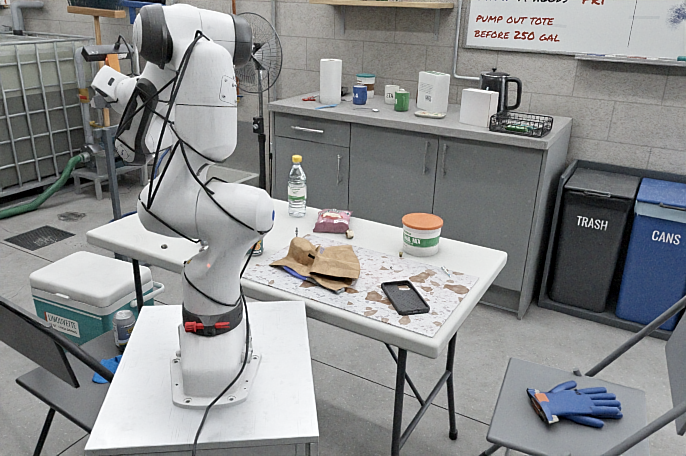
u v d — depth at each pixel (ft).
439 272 5.376
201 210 3.345
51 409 5.692
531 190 8.540
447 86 9.777
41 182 13.887
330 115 9.743
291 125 10.376
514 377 5.509
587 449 4.651
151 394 3.582
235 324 3.672
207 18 3.431
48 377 5.350
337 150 10.045
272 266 5.413
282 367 3.871
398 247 5.917
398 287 5.082
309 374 3.806
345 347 8.458
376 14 10.916
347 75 11.629
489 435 4.775
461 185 9.077
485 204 8.973
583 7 9.098
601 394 5.103
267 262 5.490
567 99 9.676
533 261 9.160
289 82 12.388
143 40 3.316
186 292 3.594
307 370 3.846
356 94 10.299
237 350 3.621
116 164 14.574
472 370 8.008
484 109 8.767
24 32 15.786
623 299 9.018
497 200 8.854
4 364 7.890
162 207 3.368
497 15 9.785
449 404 6.533
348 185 10.166
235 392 3.565
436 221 5.742
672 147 9.113
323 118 9.986
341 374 7.856
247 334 3.729
